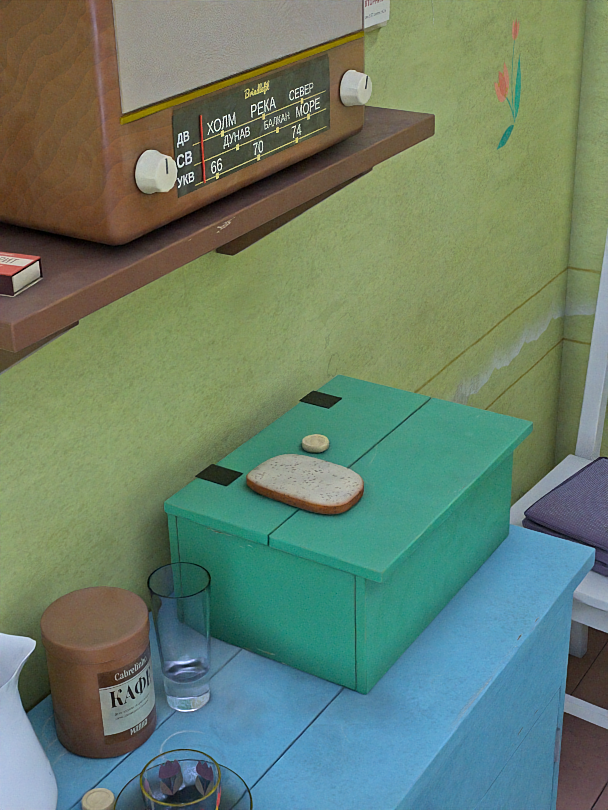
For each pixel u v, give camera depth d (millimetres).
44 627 1196
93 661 1172
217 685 1318
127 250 970
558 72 2104
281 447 1436
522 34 1952
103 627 1196
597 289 2333
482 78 1868
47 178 951
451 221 1886
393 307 1790
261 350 1524
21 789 1048
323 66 1116
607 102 2188
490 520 1486
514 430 1457
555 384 2429
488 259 2031
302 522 1297
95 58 884
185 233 1001
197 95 974
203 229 1011
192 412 1431
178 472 1434
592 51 2168
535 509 2052
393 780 1191
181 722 1270
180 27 940
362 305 1712
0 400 1168
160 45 925
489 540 1497
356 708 1281
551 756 1626
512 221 2079
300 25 1070
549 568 1488
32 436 1215
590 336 2377
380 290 1746
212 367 1445
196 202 1007
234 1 987
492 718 1389
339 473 1351
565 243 2307
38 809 1064
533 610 1417
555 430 2487
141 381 1340
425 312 1880
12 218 988
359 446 1433
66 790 1190
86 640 1179
